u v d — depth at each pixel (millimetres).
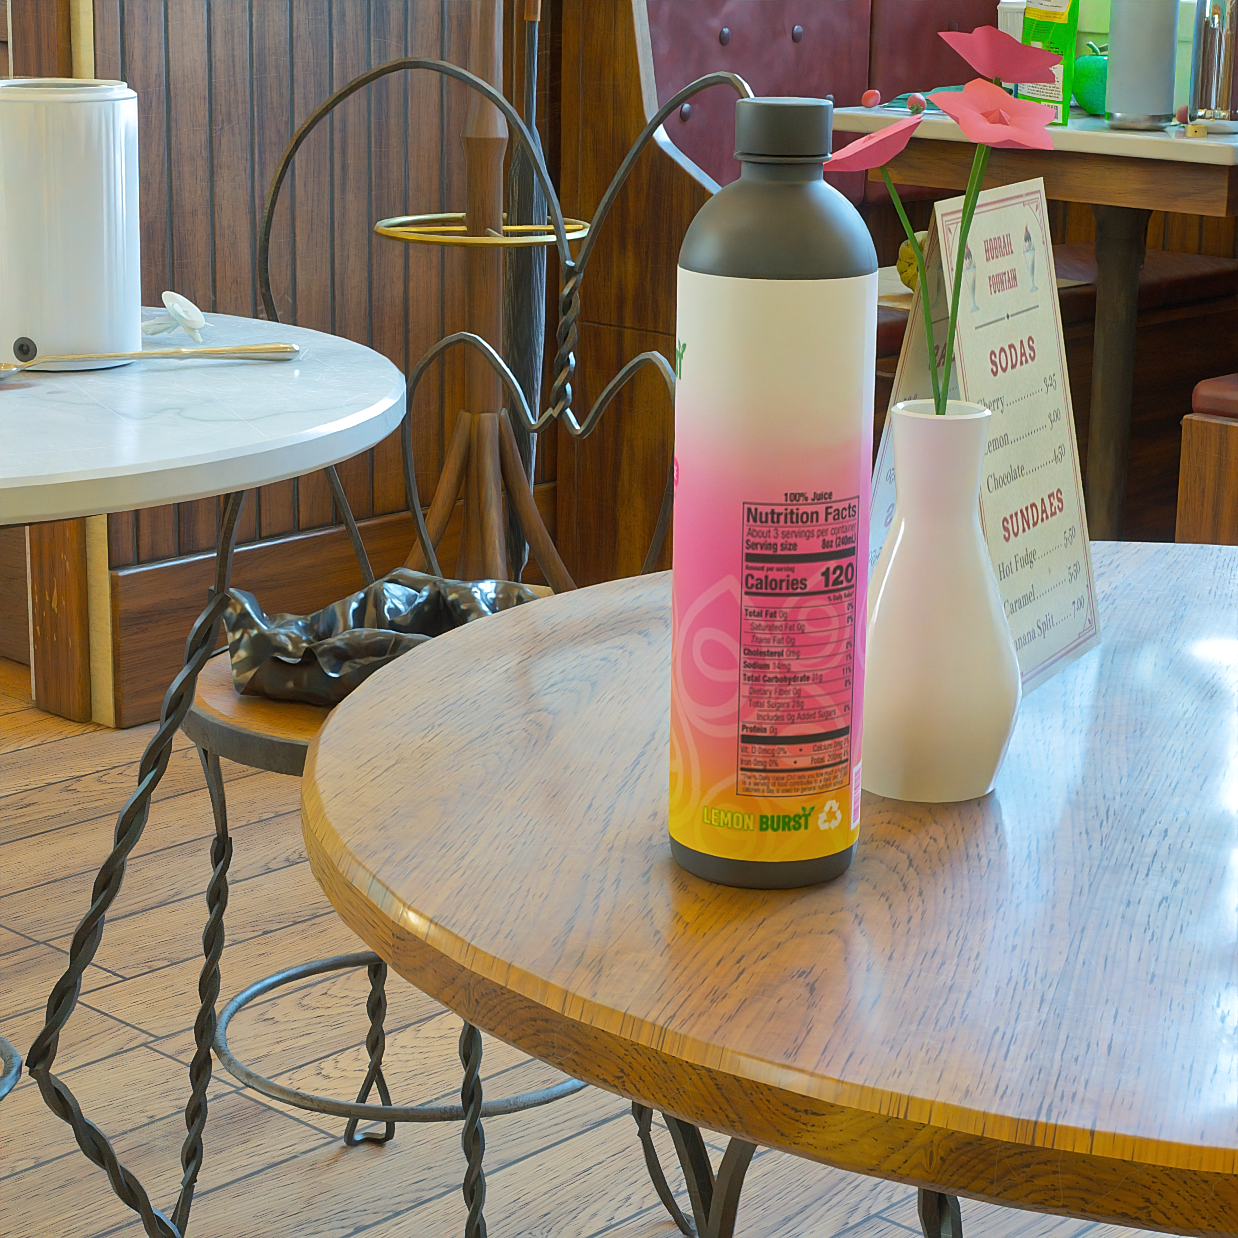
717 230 719
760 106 716
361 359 1601
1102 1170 608
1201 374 4241
